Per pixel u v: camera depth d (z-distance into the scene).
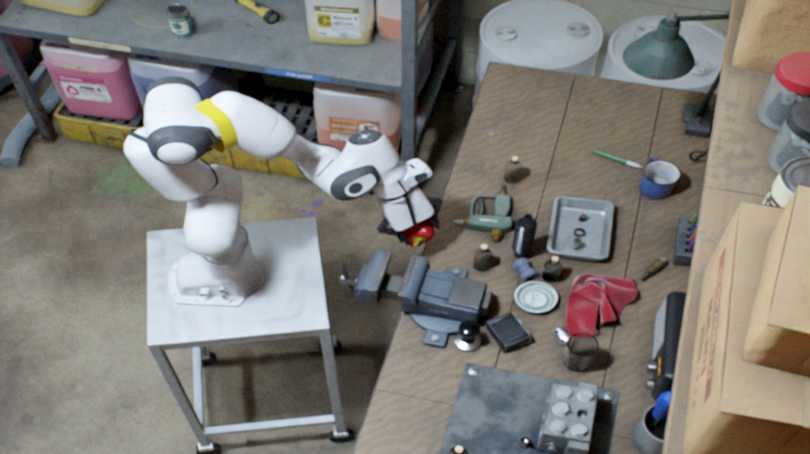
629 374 2.328
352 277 2.406
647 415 2.204
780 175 1.279
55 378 3.305
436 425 2.253
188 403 2.764
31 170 3.838
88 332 3.409
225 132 1.963
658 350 2.267
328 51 3.264
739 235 1.139
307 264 2.564
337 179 2.175
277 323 2.459
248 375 3.310
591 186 2.663
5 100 4.058
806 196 1.061
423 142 3.918
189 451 3.150
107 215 3.708
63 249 3.616
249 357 3.350
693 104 2.832
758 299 1.069
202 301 2.488
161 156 1.933
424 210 2.357
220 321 2.463
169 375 2.586
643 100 2.850
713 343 1.119
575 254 2.484
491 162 2.714
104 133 3.830
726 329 1.067
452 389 2.306
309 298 2.503
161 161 1.951
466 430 2.241
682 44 2.304
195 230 2.173
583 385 2.193
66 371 3.320
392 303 3.476
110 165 3.852
